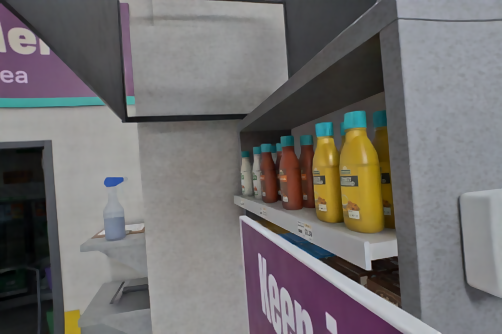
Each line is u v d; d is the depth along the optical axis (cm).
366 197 47.1
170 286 138.1
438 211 39.7
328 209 57.7
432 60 40.2
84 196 176.0
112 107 103.4
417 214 38.9
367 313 8.4
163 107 139.5
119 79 122.4
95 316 132.8
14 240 522.2
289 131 145.3
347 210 50.4
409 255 40.3
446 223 40.0
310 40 125.8
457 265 40.2
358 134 49.2
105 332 176.6
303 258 12.9
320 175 58.7
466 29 41.6
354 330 9.1
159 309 136.7
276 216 78.0
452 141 40.6
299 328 13.6
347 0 98.4
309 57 127.8
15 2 42.8
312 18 122.8
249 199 114.8
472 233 38.5
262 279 19.4
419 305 39.1
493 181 42.1
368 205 47.0
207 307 141.8
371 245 41.8
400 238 41.7
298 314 13.6
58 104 172.9
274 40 153.1
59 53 56.1
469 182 41.1
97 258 176.7
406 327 7.1
